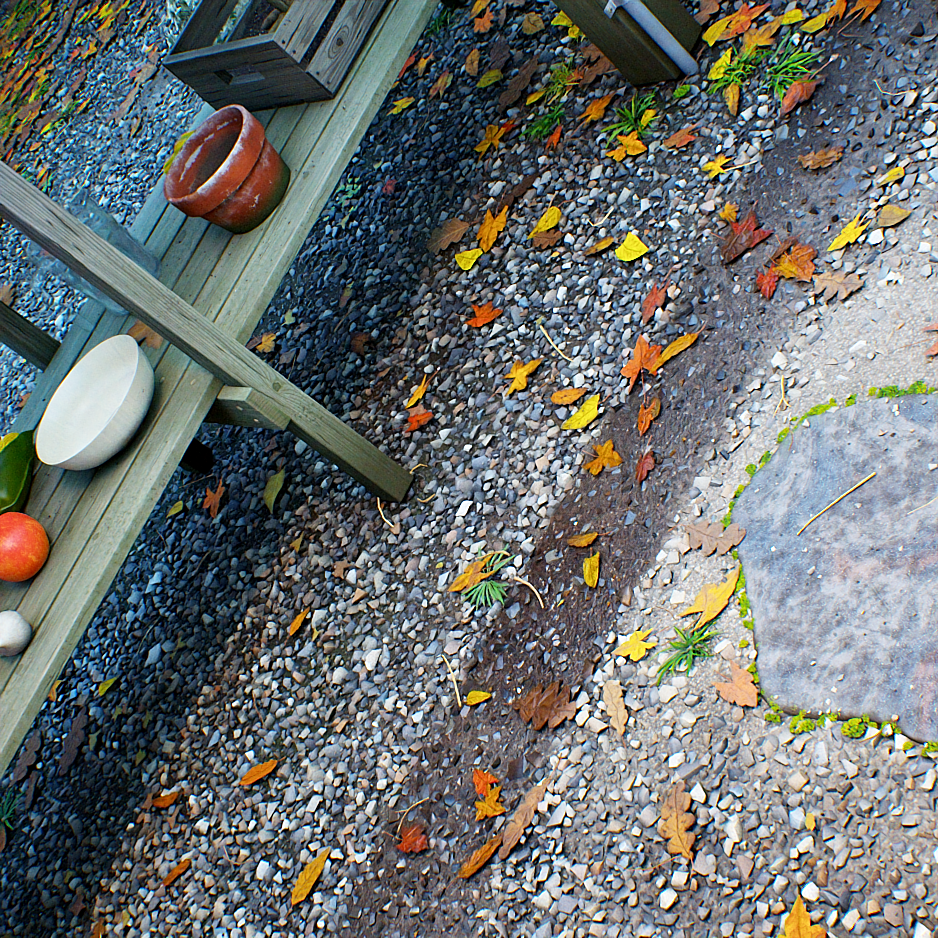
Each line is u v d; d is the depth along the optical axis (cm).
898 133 206.6
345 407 256.6
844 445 184.5
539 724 192.7
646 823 176.1
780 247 208.4
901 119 207.5
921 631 165.0
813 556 179.1
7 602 226.0
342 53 239.5
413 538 227.8
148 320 212.2
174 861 225.6
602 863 177.4
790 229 209.7
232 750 230.6
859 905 155.0
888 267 195.2
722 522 190.9
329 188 229.7
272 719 228.3
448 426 236.8
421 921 190.1
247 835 218.3
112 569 214.2
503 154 264.5
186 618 256.1
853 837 159.1
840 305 197.3
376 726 212.5
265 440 267.1
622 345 220.2
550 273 240.0
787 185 214.7
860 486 179.9
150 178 353.7
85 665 267.5
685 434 202.9
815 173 212.3
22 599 224.3
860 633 169.7
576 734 189.5
